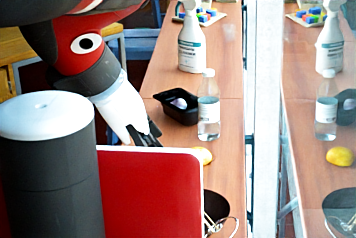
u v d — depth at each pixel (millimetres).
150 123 1149
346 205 3457
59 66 953
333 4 7025
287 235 2966
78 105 535
